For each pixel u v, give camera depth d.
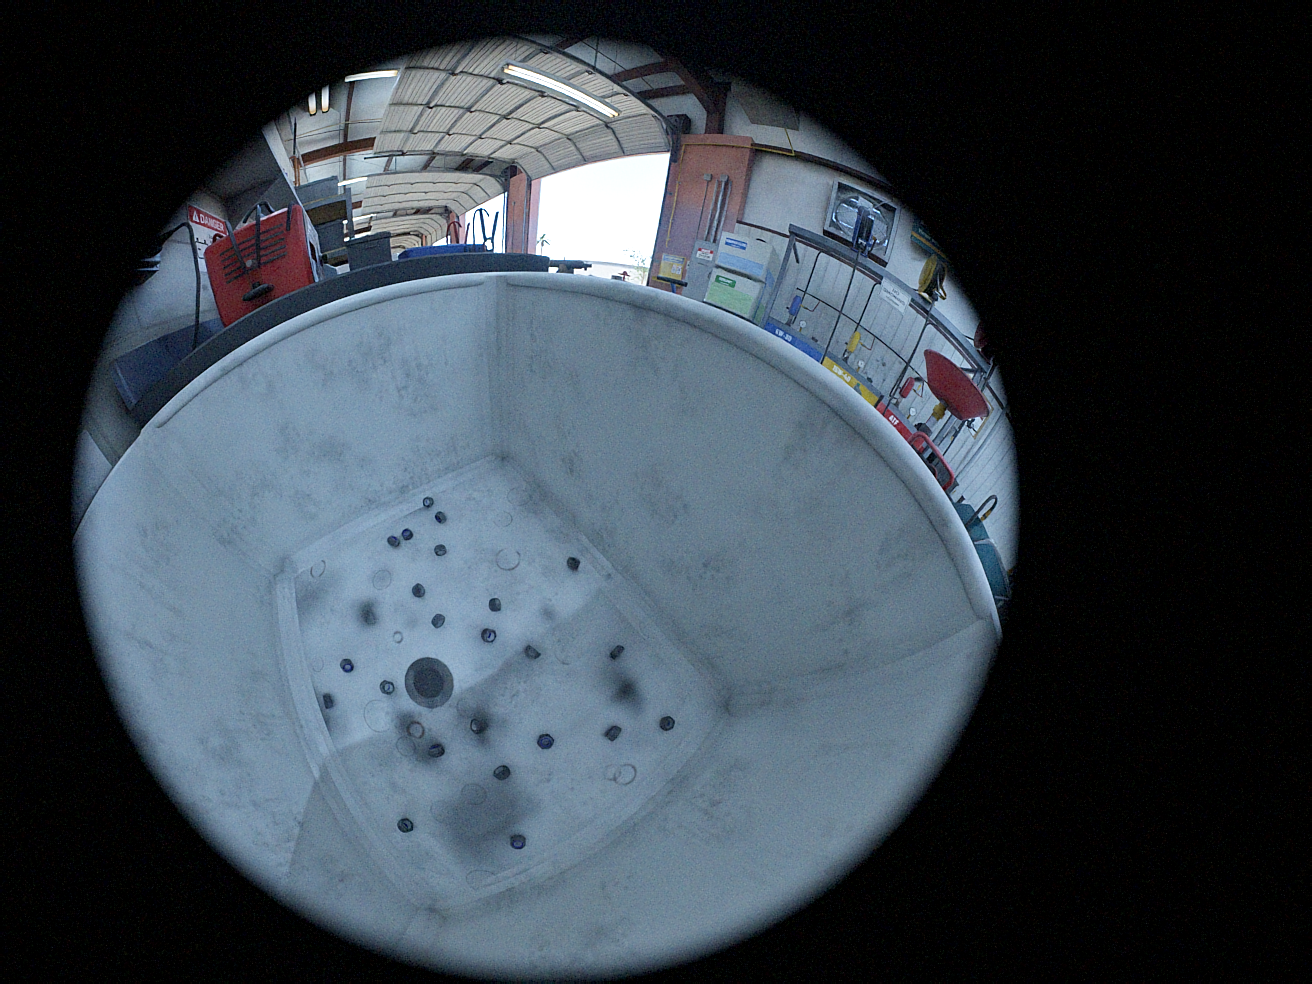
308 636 0.228
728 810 0.075
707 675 0.234
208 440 0.110
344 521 0.326
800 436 0.093
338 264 0.921
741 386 0.111
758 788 0.075
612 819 0.135
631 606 0.305
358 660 0.228
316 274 0.209
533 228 3.668
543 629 0.285
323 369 0.181
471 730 0.196
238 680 0.095
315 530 0.294
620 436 0.218
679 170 1.076
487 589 0.312
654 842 0.084
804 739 0.081
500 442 0.430
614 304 0.150
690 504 0.186
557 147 1.471
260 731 0.082
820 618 0.105
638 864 0.065
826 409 0.073
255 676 0.122
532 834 0.124
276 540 0.247
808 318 1.371
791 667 0.132
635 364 0.167
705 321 0.105
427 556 0.333
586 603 0.310
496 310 0.253
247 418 0.141
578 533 0.360
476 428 0.387
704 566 0.196
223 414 0.114
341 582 0.288
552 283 0.176
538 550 0.355
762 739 0.122
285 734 0.110
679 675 0.249
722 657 0.209
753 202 0.897
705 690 0.230
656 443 0.189
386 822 0.103
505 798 0.153
